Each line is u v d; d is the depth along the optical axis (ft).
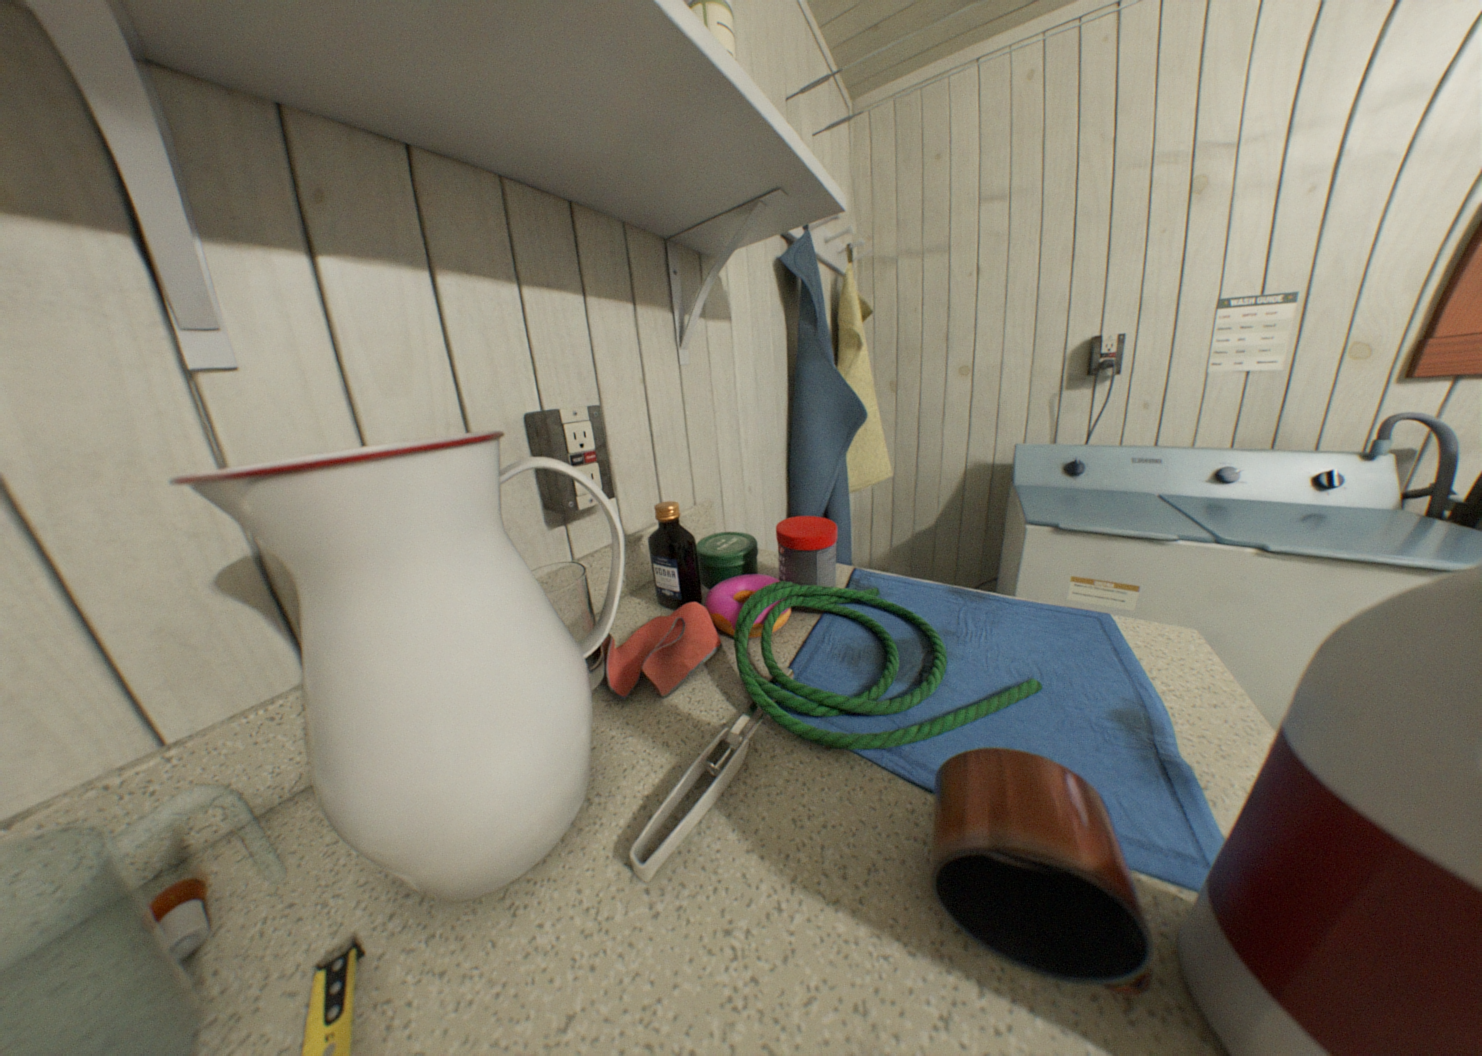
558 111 0.888
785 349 2.907
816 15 2.871
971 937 0.490
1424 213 1.953
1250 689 2.005
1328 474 2.219
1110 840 0.428
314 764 0.503
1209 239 2.568
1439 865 0.232
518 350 1.242
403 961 0.520
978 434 3.992
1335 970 0.281
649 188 1.298
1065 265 3.181
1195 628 2.126
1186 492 2.719
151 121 0.477
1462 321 1.946
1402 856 0.245
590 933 0.557
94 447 0.579
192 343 0.660
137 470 0.624
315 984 0.464
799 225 1.716
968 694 0.952
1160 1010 0.394
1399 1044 0.261
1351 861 0.268
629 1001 0.476
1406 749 0.241
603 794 0.794
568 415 1.254
